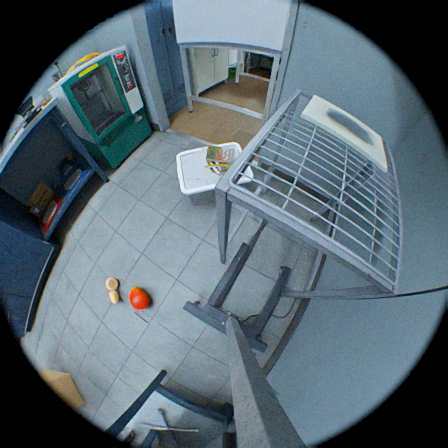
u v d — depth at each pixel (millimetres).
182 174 959
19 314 498
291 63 471
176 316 870
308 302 809
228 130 1450
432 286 155
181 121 1521
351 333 376
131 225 1079
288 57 447
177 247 1028
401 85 215
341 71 372
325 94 518
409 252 288
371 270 220
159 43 778
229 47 763
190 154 1045
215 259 1004
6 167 308
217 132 1437
